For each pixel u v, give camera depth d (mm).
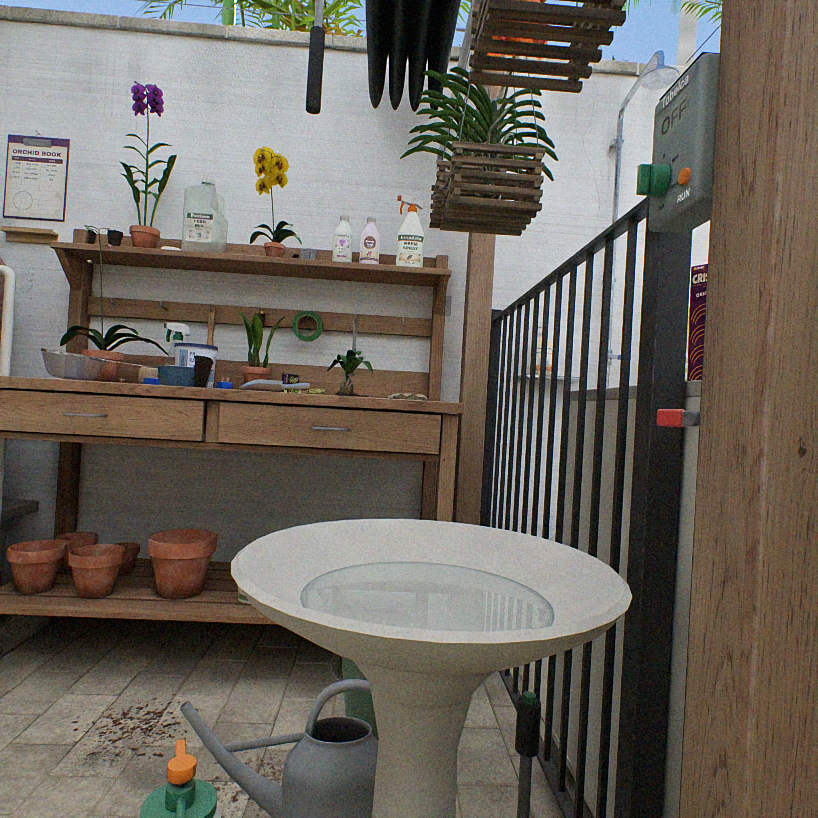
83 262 2038
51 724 1398
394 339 2168
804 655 415
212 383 1893
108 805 1136
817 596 416
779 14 426
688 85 529
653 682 812
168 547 1628
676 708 803
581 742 1052
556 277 1371
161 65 2131
